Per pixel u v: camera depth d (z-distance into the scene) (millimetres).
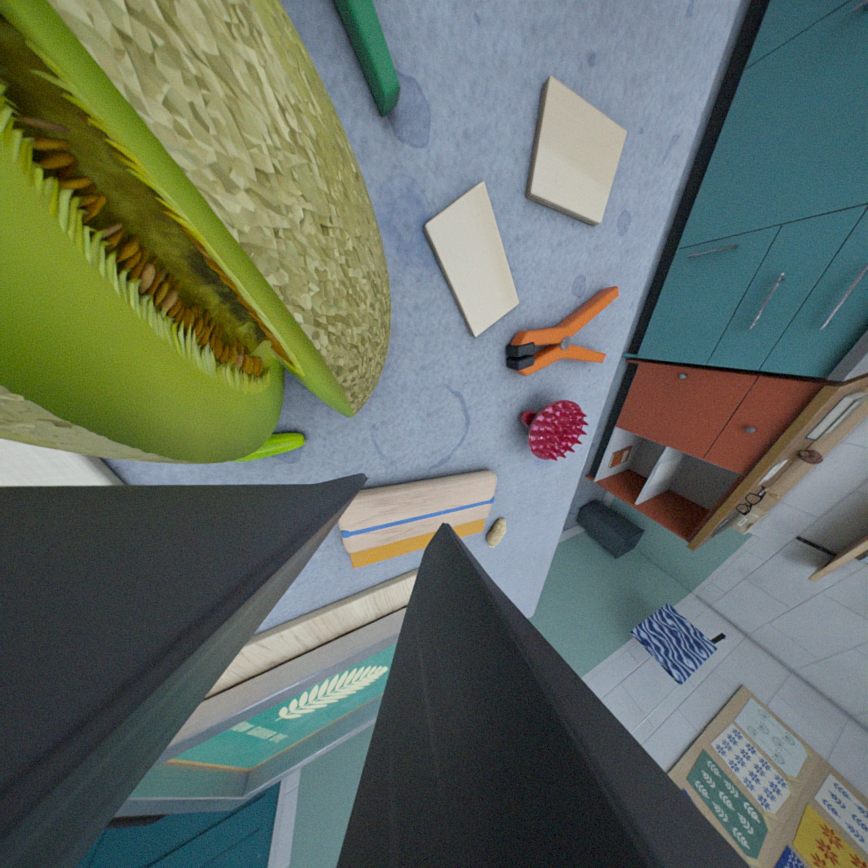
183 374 75
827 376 871
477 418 258
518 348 211
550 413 243
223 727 271
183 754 315
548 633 1758
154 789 288
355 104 122
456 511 285
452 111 138
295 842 1074
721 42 177
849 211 765
